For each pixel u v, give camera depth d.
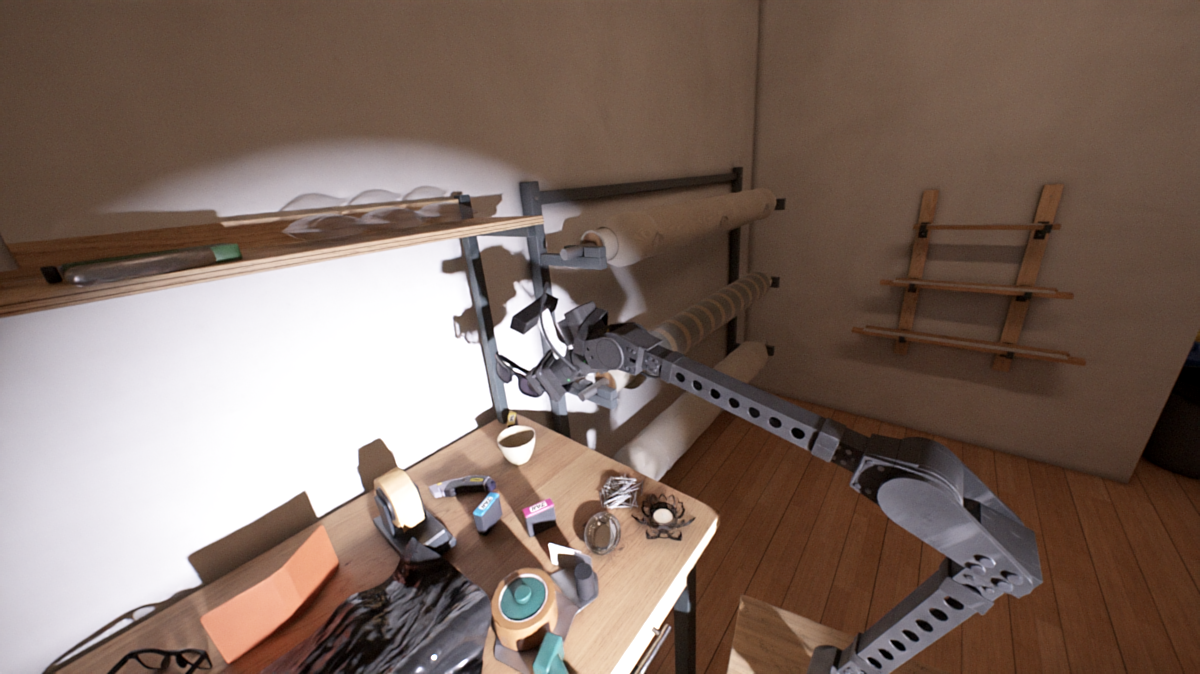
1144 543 1.592
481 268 1.071
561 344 0.712
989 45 1.737
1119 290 1.711
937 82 1.878
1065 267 1.793
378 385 0.982
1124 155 1.595
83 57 0.580
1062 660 1.257
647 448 1.537
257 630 0.648
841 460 0.446
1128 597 1.411
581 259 1.124
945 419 2.275
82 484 0.646
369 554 0.806
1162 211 1.576
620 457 1.530
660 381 2.069
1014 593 0.354
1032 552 0.369
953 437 2.276
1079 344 1.839
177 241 0.643
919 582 1.531
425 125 0.966
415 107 0.942
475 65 1.037
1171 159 1.526
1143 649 1.263
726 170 2.255
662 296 1.945
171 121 0.656
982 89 1.791
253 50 0.716
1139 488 1.844
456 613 0.596
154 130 0.643
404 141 0.935
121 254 0.600
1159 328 1.671
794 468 2.174
